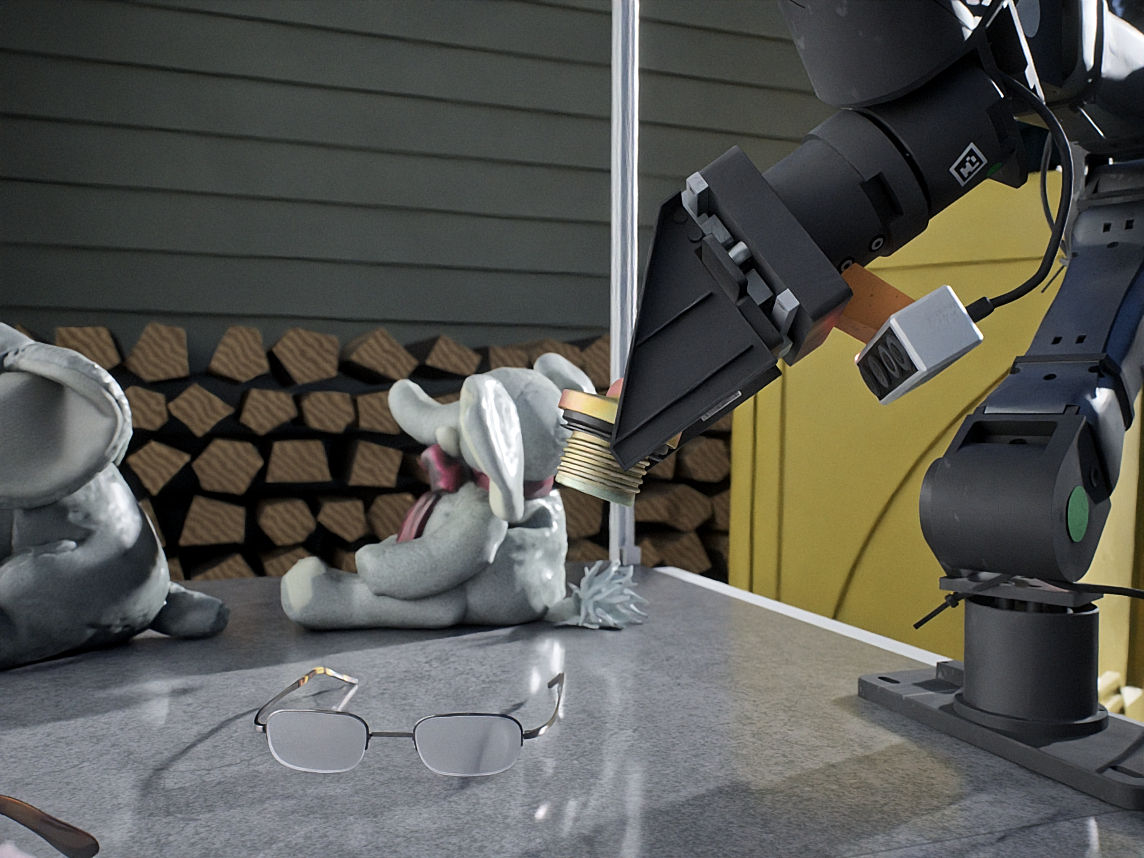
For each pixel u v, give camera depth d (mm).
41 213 2491
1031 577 498
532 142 2927
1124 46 519
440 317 2837
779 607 864
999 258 1601
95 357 2062
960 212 1638
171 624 714
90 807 415
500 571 755
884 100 391
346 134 2741
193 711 548
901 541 1740
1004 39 427
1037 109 420
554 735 510
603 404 406
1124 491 1998
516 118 2914
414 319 2811
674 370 401
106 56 2531
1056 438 479
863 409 1762
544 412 755
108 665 645
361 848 377
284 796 428
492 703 565
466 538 730
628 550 1076
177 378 2279
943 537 495
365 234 2766
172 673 626
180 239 2600
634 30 1090
